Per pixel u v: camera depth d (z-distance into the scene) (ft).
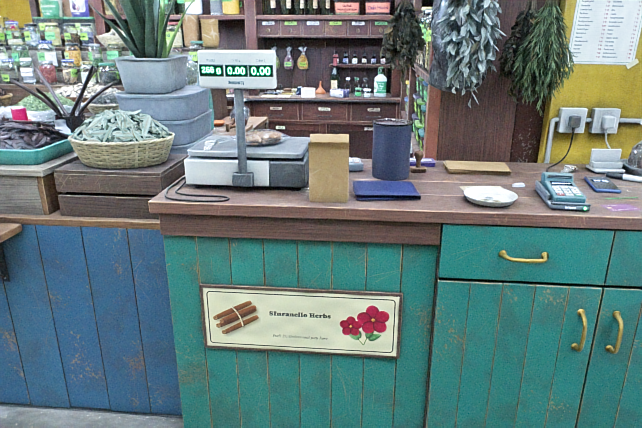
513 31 5.480
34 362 6.239
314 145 4.434
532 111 6.144
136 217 5.560
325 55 13.523
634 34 5.617
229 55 4.476
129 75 6.147
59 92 8.408
